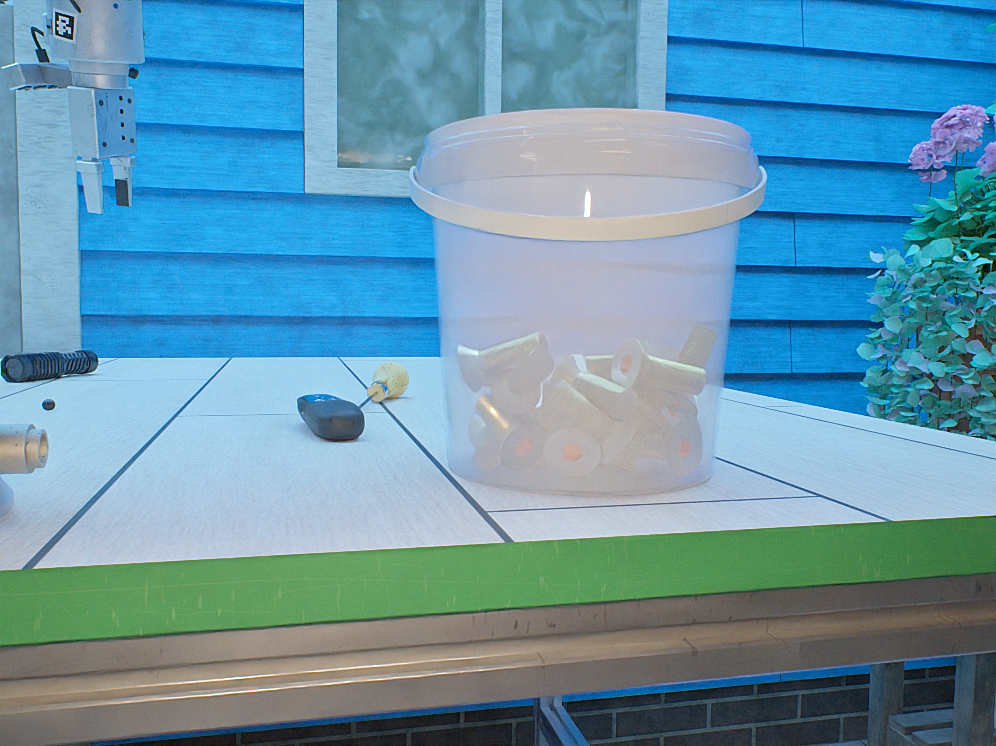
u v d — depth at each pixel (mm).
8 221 1527
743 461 562
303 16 1635
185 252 1606
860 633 422
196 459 548
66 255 1545
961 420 1363
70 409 789
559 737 1548
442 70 1749
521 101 1789
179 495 446
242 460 546
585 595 375
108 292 1573
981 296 1305
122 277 1579
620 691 1851
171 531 376
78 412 769
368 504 431
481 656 387
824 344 1905
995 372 1322
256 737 1689
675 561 384
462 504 433
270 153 1621
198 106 1582
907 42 1891
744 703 1921
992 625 440
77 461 536
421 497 448
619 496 455
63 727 338
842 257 1893
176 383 1047
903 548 412
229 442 615
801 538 398
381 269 1685
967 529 420
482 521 400
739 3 1807
